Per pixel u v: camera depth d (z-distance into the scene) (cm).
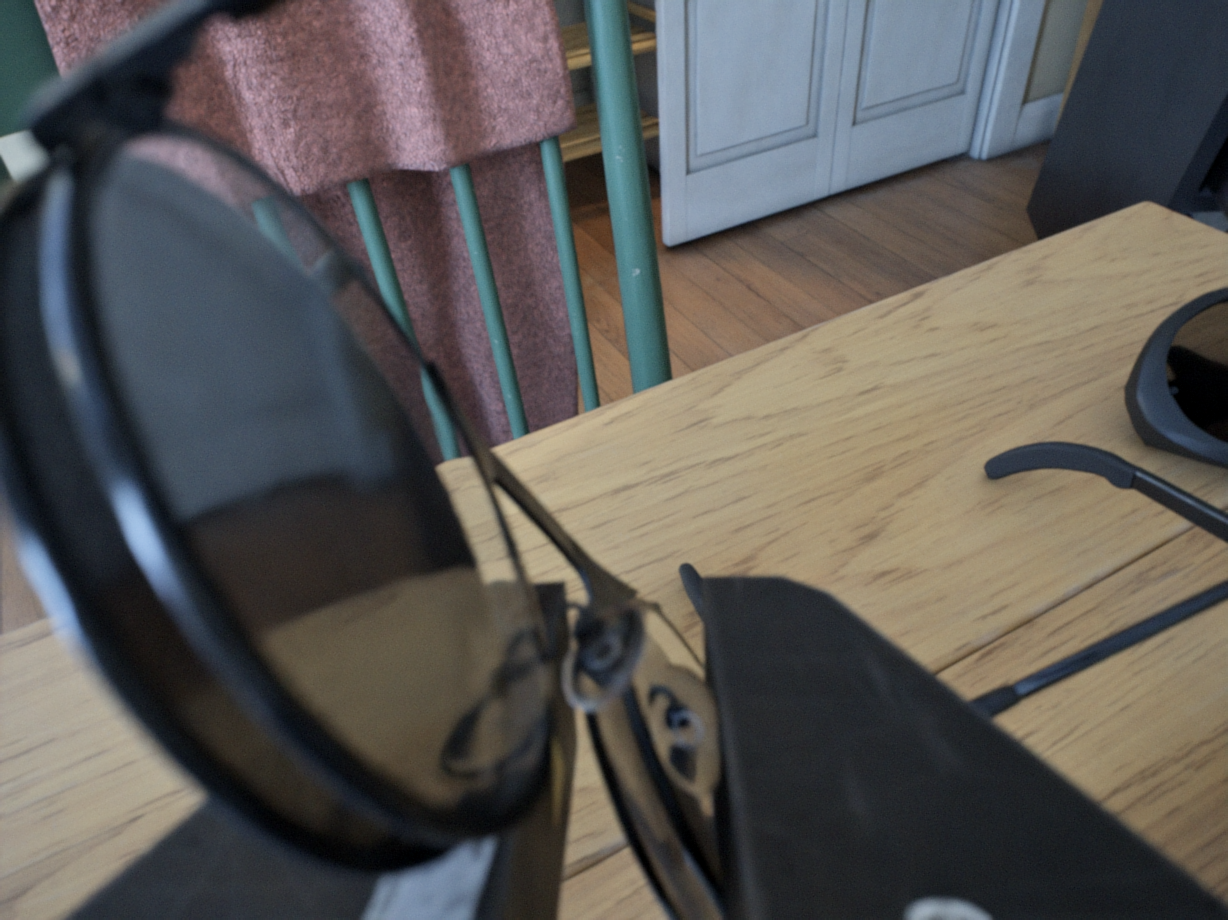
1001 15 197.2
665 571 27.0
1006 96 207.8
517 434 66.6
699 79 172.5
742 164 188.7
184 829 7.3
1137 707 22.4
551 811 9.1
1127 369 32.8
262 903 6.4
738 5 167.2
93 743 23.8
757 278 182.5
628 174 60.8
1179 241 39.4
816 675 8.9
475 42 52.7
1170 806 20.4
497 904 6.3
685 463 30.6
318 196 56.8
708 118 178.6
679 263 189.4
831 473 29.7
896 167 210.6
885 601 25.5
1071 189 156.9
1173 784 20.8
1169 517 27.2
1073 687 23.0
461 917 6.2
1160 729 21.9
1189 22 119.6
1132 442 29.8
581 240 200.3
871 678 8.8
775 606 10.4
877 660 9.2
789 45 177.6
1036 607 25.0
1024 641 24.2
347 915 6.3
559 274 67.9
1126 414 30.9
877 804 7.1
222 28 44.9
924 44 193.6
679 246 195.0
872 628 9.8
